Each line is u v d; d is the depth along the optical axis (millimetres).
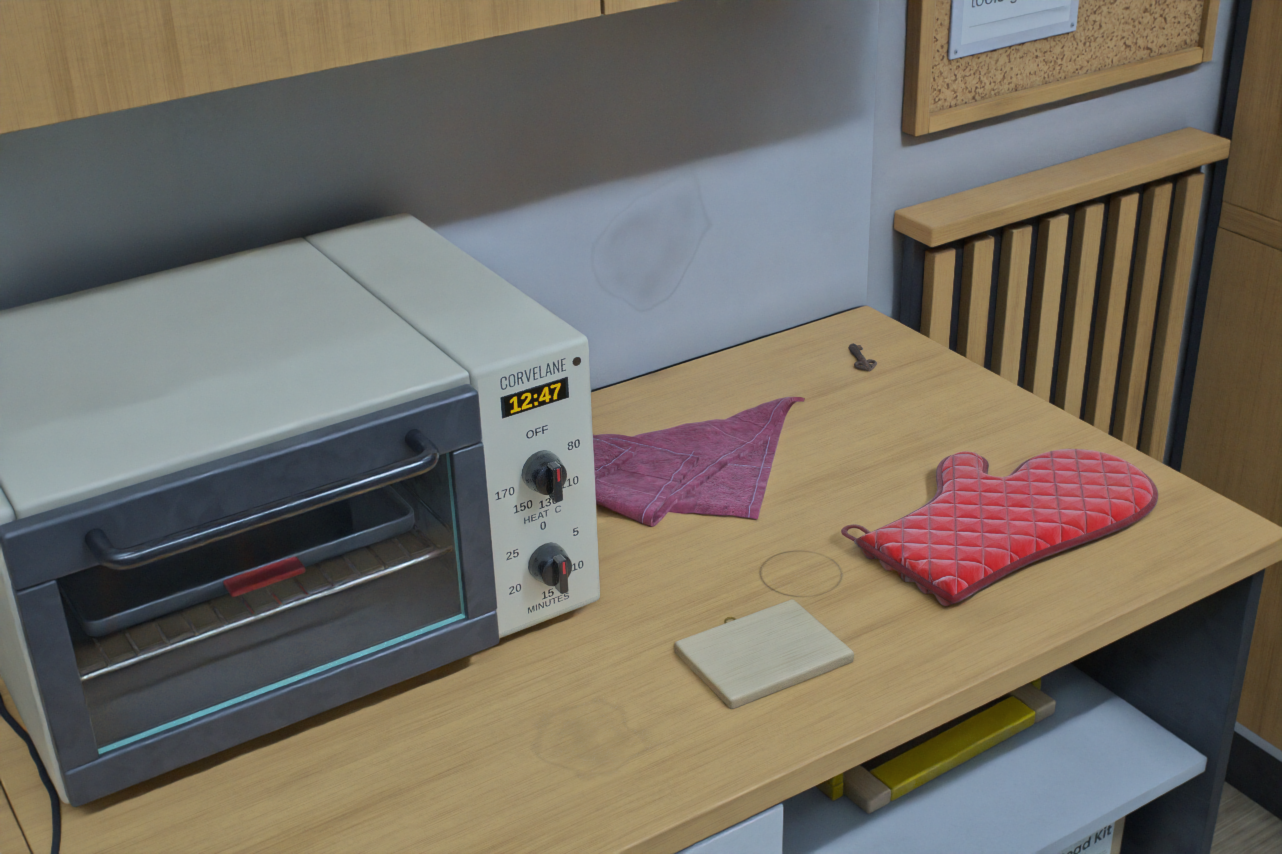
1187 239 2169
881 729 1272
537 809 1201
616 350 1770
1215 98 2169
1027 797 1603
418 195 1562
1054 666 1368
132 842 1181
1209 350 2302
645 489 1560
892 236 1945
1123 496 1505
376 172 1528
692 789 1215
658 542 1509
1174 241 2170
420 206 1568
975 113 1901
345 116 1488
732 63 1700
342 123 1489
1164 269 2201
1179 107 2136
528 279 1670
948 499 1509
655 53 1643
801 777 1241
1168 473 1591
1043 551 1448
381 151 1522
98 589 1255
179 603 1229
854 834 1565
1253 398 2258
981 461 1580
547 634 1389
